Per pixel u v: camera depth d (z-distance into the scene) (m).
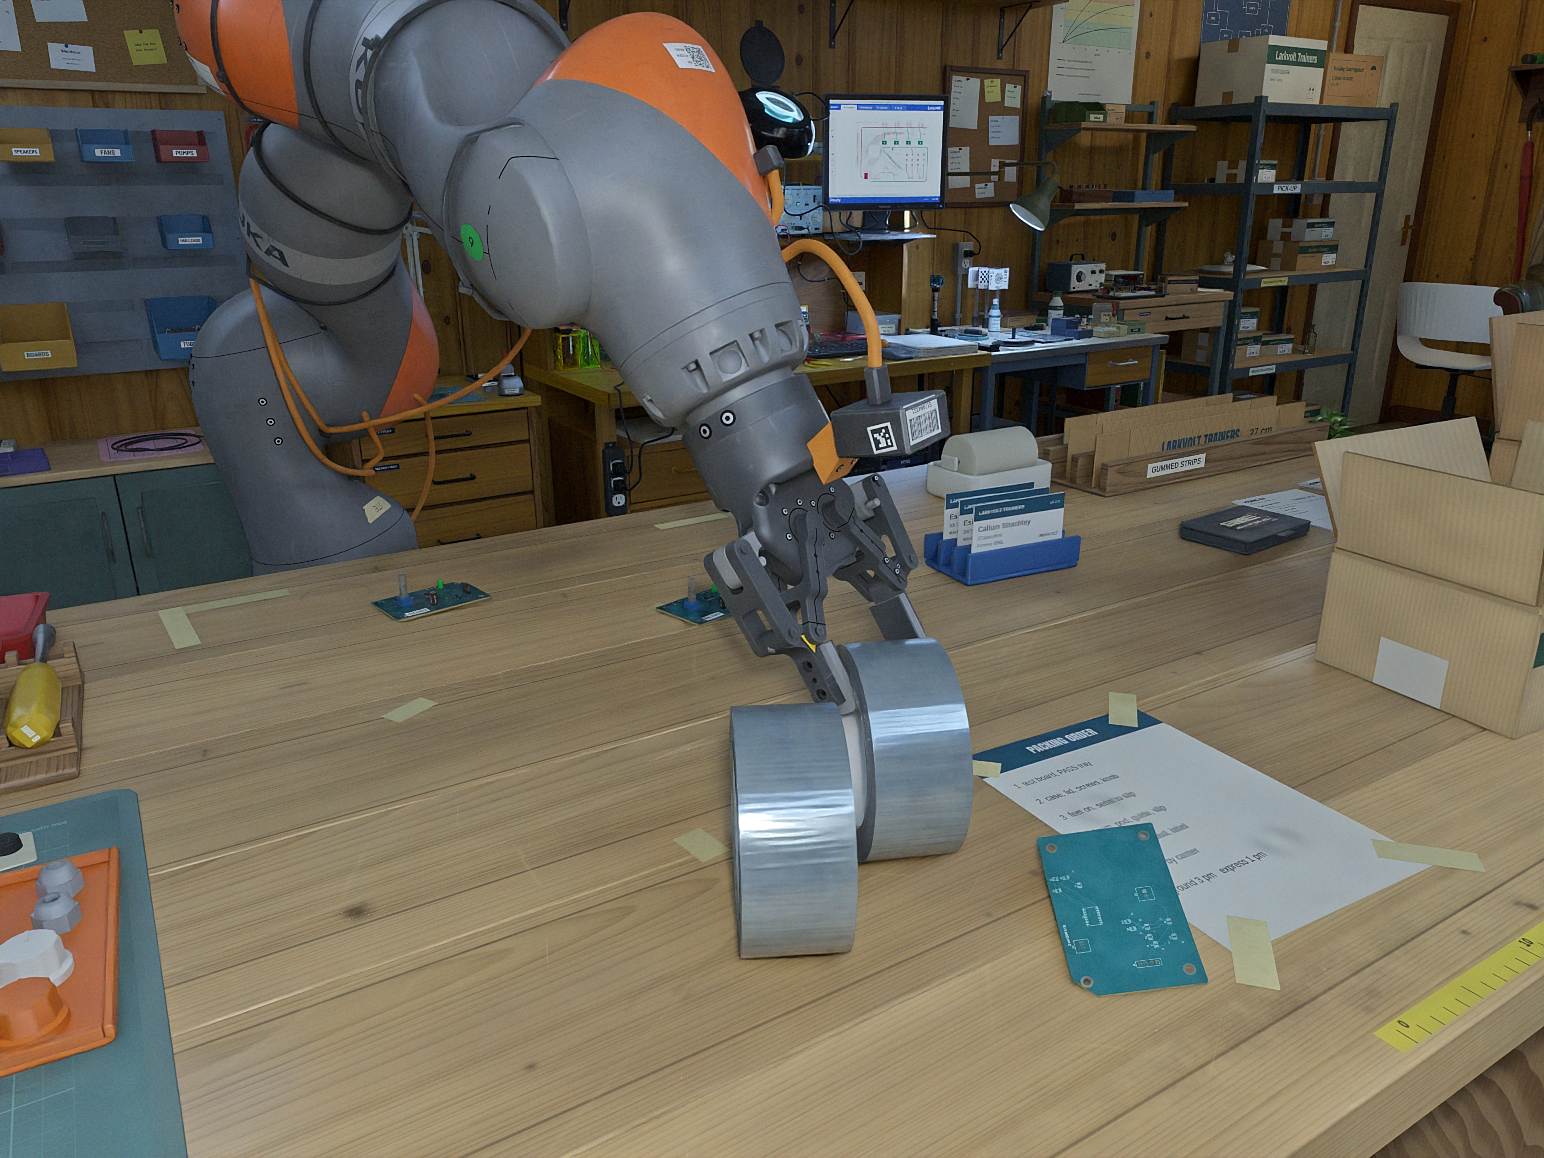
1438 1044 0.453
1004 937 0.519
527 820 0.619
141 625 0.903
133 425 2.900
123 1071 0.441
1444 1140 0.810
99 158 2.552
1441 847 0.586
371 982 0.493
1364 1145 0.438
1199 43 4.524
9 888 0.552
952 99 3.953
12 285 2.674
